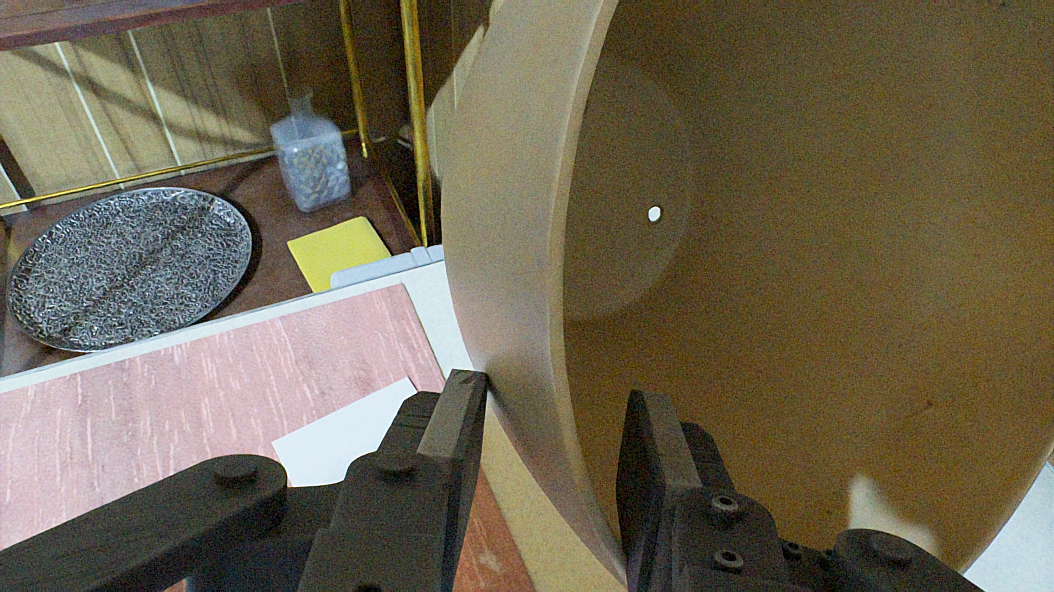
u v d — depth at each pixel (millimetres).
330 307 397
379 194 1221
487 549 308
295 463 331
